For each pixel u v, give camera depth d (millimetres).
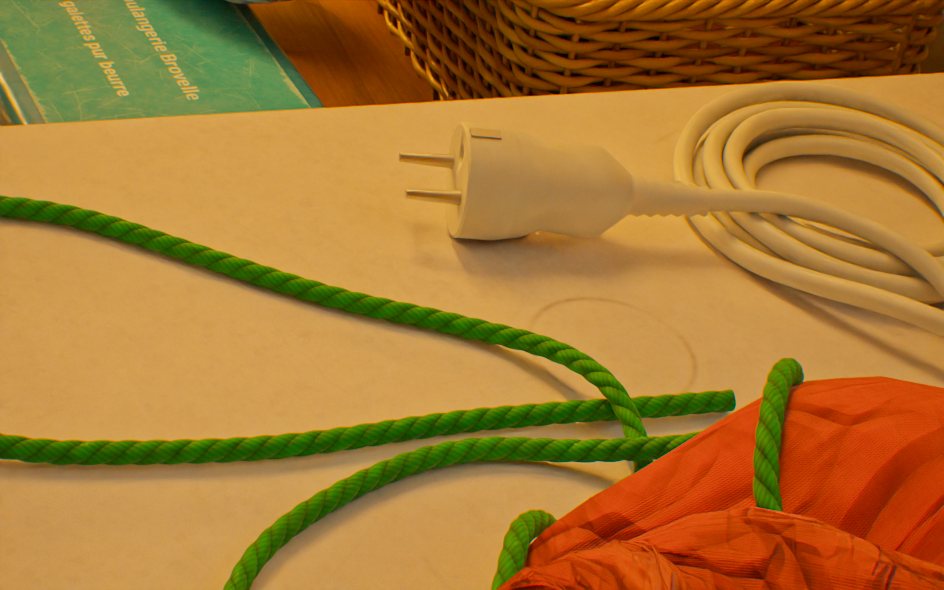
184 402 586
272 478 565
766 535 402
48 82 871
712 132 748
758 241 702
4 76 871
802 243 692
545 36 900
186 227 661
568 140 752
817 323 678
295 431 583
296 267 653
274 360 610
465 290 658
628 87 923
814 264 686
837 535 395
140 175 682
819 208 698
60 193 665
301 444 569
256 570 525
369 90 1043
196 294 631
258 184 690
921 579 380
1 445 545
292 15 1097
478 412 593
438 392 610
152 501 548
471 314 648
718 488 478
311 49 1069
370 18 1110
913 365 667
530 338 626
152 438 570
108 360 596
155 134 706
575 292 669
